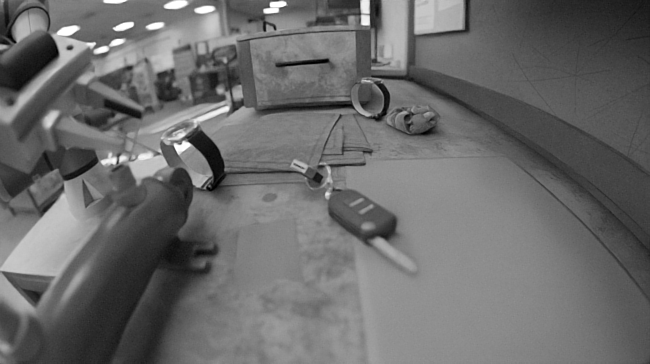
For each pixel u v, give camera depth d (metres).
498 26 0.369
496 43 0.391
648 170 0.124
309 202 0.222
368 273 0.150
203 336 0.108
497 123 0.440
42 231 0.250
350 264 0.158
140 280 0.102
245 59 0.443
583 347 0.075
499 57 0.393
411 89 0.751
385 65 1.252
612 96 0.163
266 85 0.477
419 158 0.294
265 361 0.099
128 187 0.118
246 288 0.140
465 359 0.093
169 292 0.131
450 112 0.495
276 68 0.458
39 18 0.106
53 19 1.966
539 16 0.253
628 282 0.096
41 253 0.204
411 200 0.218
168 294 0.129
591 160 0.186
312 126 0.372
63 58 0.076
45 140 0.071
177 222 0.150
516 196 0.213
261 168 0.269
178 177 0.174
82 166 0.283
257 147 0.299
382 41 1.446
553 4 0.214
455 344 0.102
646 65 0.103
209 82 5.289
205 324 0.115
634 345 0.056
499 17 0.357
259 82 0.472
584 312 0.094
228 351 0.102
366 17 1.435
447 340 0.104
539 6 0.244
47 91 0.068
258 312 0.125
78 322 0.055
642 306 0.074
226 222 0.198
